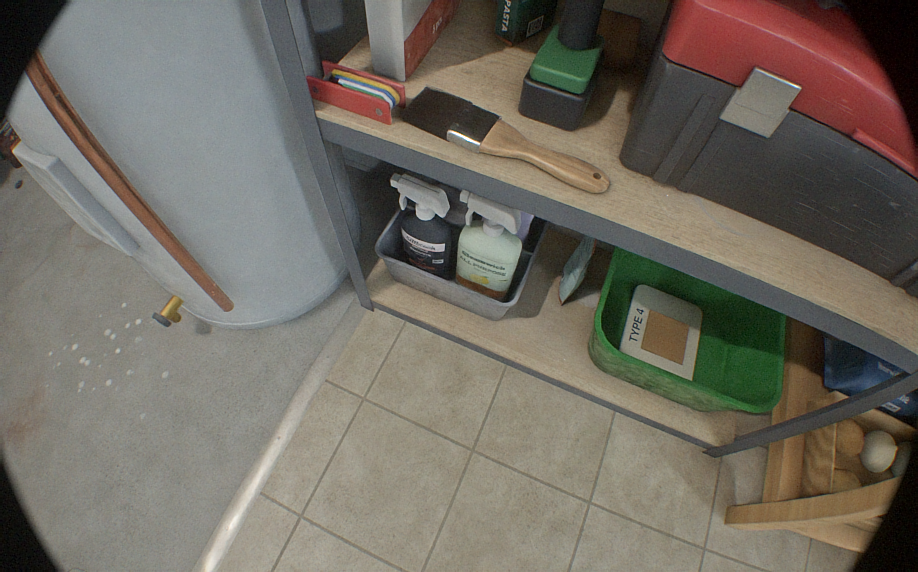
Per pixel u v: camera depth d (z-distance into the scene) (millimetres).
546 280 870
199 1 364
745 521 653
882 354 371
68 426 738
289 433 761
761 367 686
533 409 803
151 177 473
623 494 734
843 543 563
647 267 833
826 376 656
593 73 429
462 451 762
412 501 718
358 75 441
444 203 657
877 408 627
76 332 833
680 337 802
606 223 406
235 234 610
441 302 836
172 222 544
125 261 922
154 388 788
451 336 821
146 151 442
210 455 736
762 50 274
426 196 644
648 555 685
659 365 776
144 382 792
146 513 679
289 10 478
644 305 835
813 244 391
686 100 333
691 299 845
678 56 306
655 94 342
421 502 718
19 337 817
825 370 662
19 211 985
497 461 756
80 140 363
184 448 738
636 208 400
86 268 909
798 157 325
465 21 545
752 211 393
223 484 714
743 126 321
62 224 967
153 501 690
